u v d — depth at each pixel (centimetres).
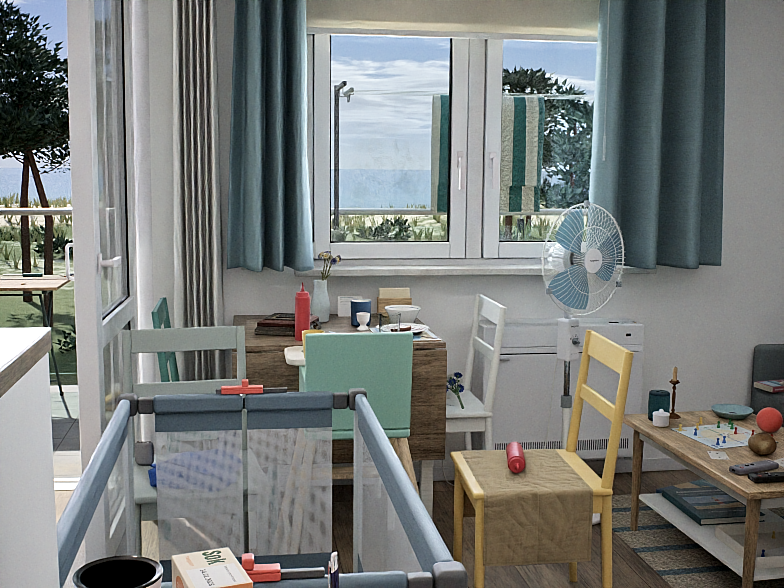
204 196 379.1
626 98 397.2
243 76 374.8
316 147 393.8
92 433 306.3
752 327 430.5
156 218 384.8
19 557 104.0
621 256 371.2
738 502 340.4
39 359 115.5
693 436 327.9
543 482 276.8
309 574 138.7
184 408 250.0
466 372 392.5
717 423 345.8
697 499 343.7
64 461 437.4
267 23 371.7
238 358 306.5
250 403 252.5
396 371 279.7
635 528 357.8
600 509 273.1
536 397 396.8
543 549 270.9
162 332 300.2
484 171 406.9
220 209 381.2
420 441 337.2
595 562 329.8
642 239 392.7
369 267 396.3
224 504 256.6
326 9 379.5
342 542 346.5
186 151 369.3
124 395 247.4
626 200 401.0
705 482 404.2
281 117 361.2
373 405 281.1
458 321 409.4
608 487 271.6
